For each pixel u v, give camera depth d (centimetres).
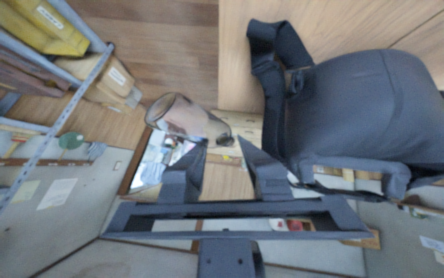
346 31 18.8
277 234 6.5
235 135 178.5
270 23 17.7
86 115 132.8
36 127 68.7
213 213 9.1
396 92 16.3
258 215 10.0
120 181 201.1
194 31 82.6
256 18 18.6
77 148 131.1
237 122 185.1
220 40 22.6
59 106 110.2
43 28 84.0
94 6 75.5
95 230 173.5
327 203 8.2
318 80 22.2
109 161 173.0
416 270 128.7
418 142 16.6
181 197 9.7
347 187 200.8
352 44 20.5
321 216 8.6
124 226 8.6
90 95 119.2
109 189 182.8
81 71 96.1
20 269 107.2
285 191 8.9
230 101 43.2
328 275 163.9
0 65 56.8
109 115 158.7
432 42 18.8
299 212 8.4
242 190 196.9
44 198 113.0
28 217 105.5
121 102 128.8
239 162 210.9
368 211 176.8
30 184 102.6
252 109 47.0
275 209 8.3
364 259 170.5
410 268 132.5
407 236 138.7
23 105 90.9
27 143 96.6
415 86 16.4
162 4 70.3
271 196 8.9
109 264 139.8
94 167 153.5
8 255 98.8
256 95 37.9
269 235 6.5
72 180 132.4
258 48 22.4
